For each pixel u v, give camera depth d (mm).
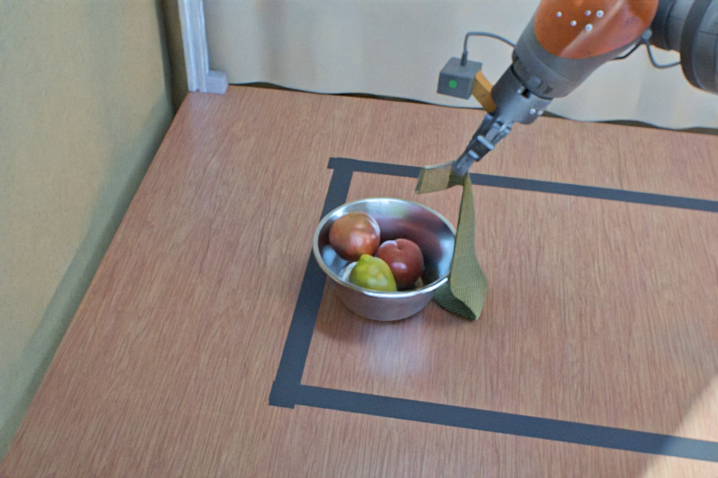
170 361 1299
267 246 1486
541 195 1603
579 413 1245
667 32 1039
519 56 1068
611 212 1572
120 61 1583
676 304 1407
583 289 1427
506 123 1121
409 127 1751
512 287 1427
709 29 892
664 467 1182
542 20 1026
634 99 1757
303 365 1298
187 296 1397
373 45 1757
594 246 1504
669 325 1373
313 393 1261
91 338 1328
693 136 1755
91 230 1545
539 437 1213
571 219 1555
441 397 1261
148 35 1720
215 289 1409
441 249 1392
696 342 1348
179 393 1256
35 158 1282
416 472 1169
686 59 930
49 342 1418
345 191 1597
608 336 1353
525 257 1480
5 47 1146
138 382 1269
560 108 1786
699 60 915
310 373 1288
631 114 1784
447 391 1269
